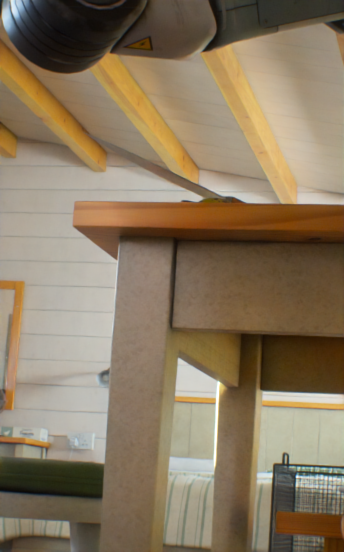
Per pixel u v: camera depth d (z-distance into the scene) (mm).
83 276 7320
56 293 7334
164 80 5753
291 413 6880
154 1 1028
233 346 1865
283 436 6866
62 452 7150
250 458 1894
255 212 1287
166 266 1338
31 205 7469
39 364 7275
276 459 6851
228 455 1901
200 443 6954
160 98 6058
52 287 7345
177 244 1353
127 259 1348
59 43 1013
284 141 6301
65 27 991
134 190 7358
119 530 1299
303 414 6866
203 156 6990
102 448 7106
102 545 1300
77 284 7318
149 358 1323
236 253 1337
